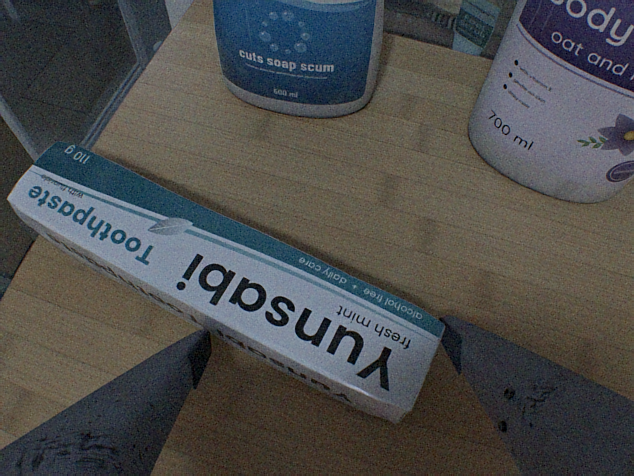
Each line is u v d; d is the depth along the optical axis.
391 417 0.175
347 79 0.238
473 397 0.200
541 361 0.136
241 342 0.186
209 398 0.197
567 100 0.193
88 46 1.414
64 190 0.199
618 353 0.209
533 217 0.241
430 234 0.235
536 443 0.104
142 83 0.275
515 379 0.127
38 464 0.094
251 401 0.197
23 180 0.202
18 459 0.096
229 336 0.188
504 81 0.212
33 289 0.216
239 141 0.257
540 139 0.216
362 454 0.189
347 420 0.195
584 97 0.187
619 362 0.207
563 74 0.185
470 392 0.201
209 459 0.186
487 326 0.214
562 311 0.218
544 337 0.212
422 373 0.170
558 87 0.191
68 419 0.116
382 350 0.173
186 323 0.211
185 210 0.197
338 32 0.213
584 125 0.198
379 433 0.193
